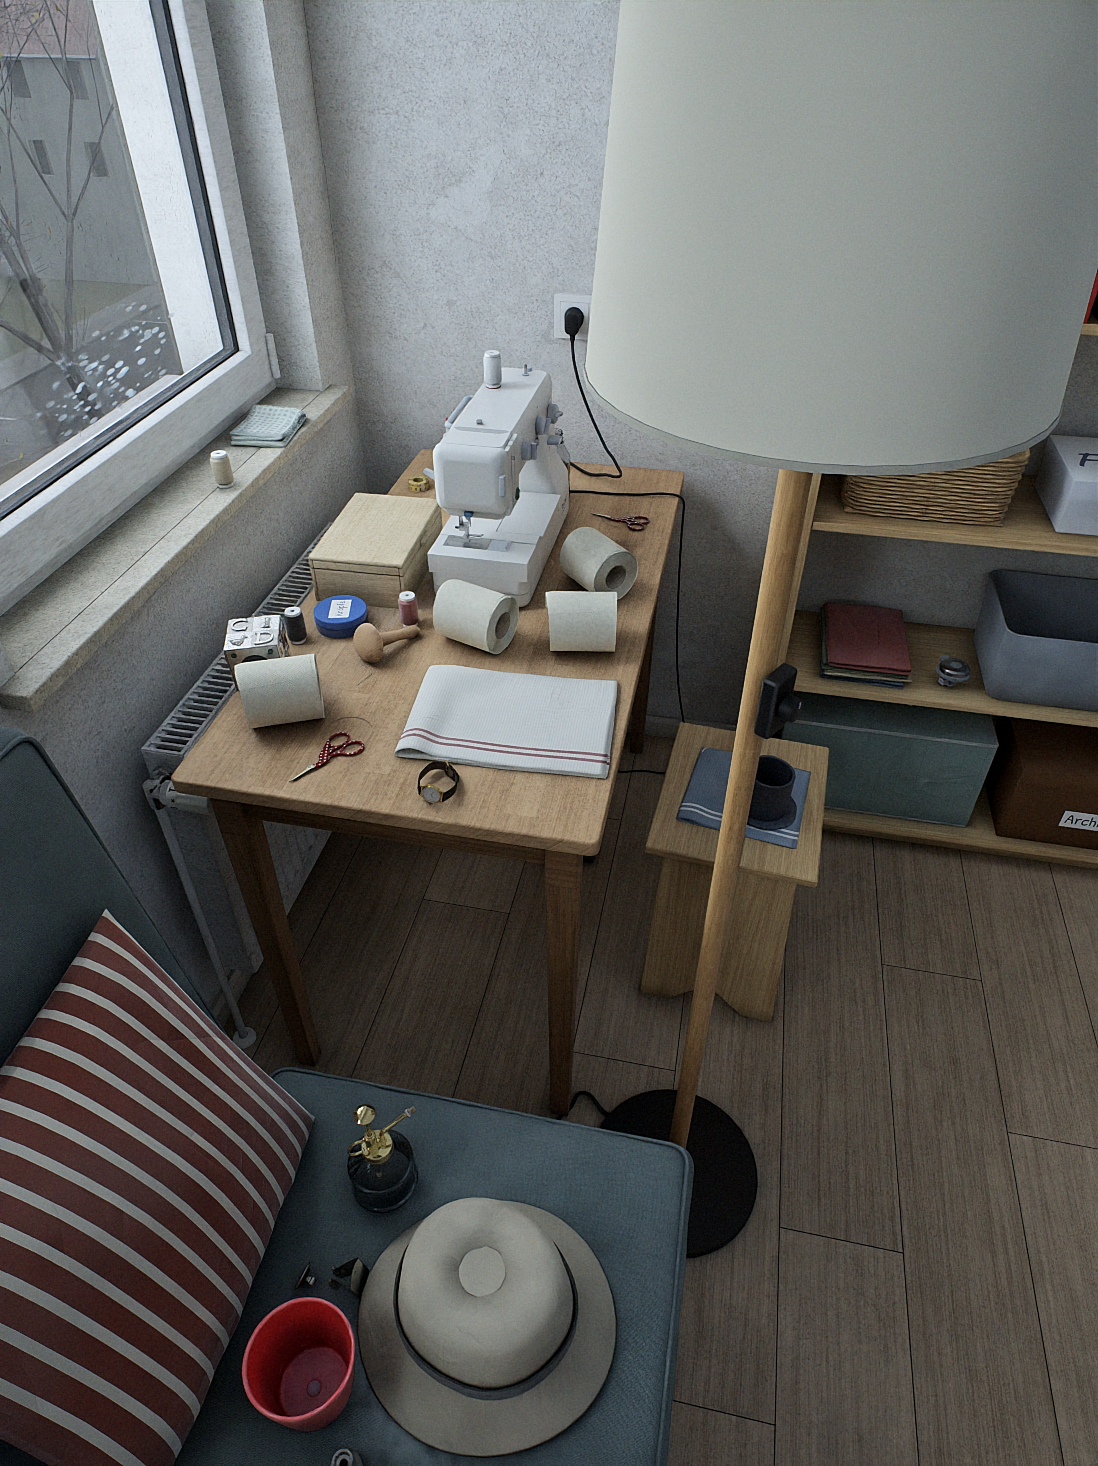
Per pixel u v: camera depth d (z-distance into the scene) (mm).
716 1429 1315
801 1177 1584
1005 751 2098
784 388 585
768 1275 1467
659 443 1988
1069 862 2118
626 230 618
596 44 1579
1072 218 548
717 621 2232
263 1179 1034
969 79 485
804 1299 1441
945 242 529
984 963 1918
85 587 1314
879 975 1895
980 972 1901
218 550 1587
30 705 1131
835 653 1916
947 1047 1771
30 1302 790
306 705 1295
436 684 1391
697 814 1600
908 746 2001
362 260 1878
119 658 1361
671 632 2277
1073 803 1989
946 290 544
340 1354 1001
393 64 1657
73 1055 891
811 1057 1755
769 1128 1650
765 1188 1570
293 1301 961
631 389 657
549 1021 1484
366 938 1965
